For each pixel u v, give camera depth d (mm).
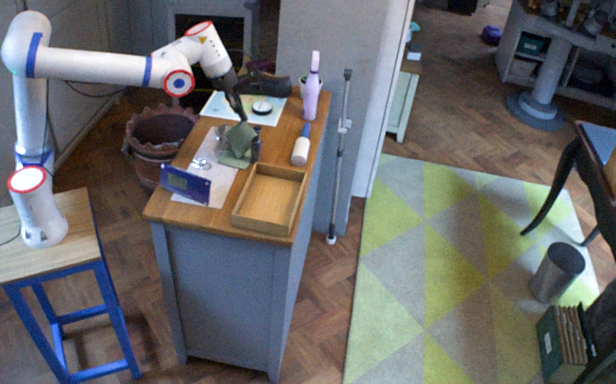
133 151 2475
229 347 1822
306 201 1680
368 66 1936
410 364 2063
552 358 2007
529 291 2432
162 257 1499
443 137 3417
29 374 1803
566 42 3345
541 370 2080
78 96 2782
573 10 3199
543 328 2174
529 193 3048
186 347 1880
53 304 2075
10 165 2285
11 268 1278
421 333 2189
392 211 2777
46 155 1333
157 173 2505
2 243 1334
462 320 2262
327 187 2392
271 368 1862
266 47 4182
